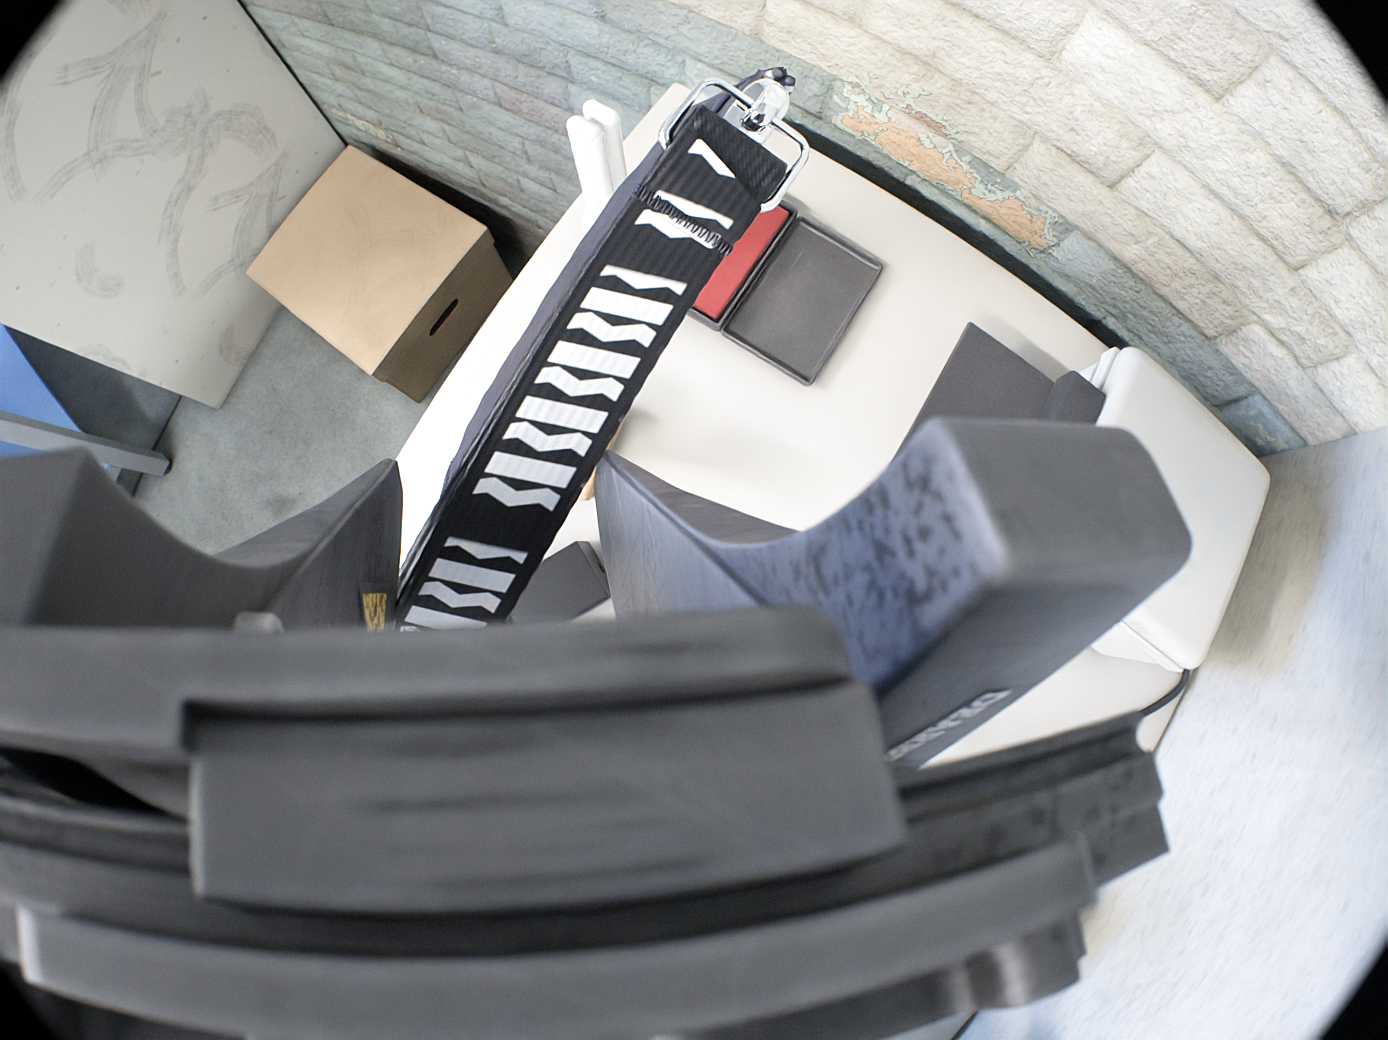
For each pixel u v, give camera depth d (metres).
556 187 1.012
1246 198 0.320
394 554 0.133
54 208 0.693
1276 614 0.429
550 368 0.128
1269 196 0.302
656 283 0.128
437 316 1.258
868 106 0.499
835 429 0.505
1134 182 0.389
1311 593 0.396
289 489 1.417
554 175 0.977
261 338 1.439
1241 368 0.465
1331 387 0.390
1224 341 0.459
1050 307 0.513
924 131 0.492
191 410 1.428
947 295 0.513
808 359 0.505
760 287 0.509
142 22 0.622
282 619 0.065
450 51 0.733
